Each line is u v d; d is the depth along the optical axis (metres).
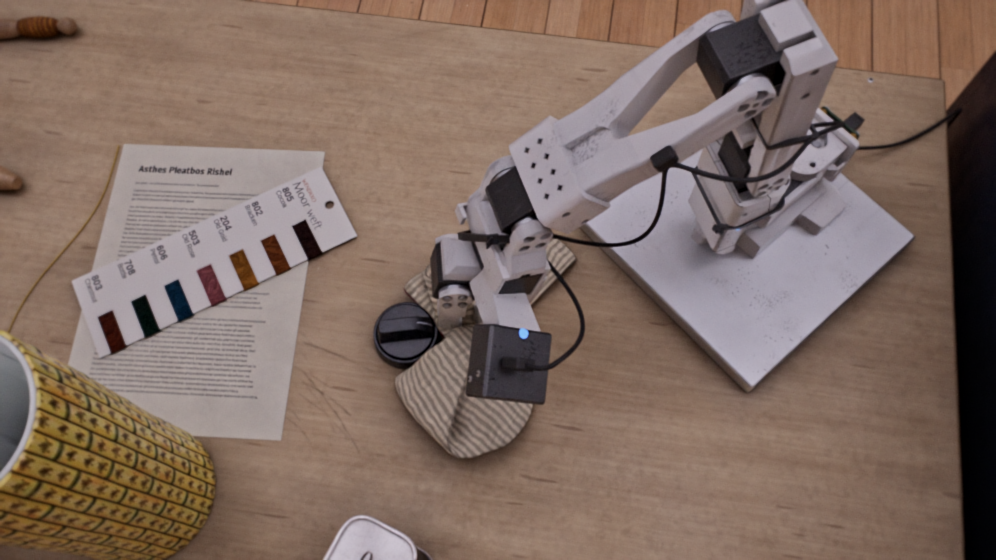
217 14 0.758
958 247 0.712
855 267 0.635
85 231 0.681
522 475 0.601
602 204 0.458
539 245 0.484
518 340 0.490
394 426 0.616
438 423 0.577
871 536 0.579
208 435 0.617
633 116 0.455
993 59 0.700
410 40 0.742
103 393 0.464
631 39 1.707
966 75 1.654
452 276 0.528
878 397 0.615
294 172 0.696
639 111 0.455
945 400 0.612
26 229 0.683
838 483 0.593
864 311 0.639
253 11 0.758
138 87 0.731
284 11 0.758
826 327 0.635
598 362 0.630
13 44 0.752
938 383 0.617
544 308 0.647
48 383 0.399
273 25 0.752
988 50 1.674
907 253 0.656
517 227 0.469
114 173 0.701
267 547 0.587
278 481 0.604
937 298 0.641
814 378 0.621
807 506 0.588
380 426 0.616
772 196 0.535
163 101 0.725
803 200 0.633
